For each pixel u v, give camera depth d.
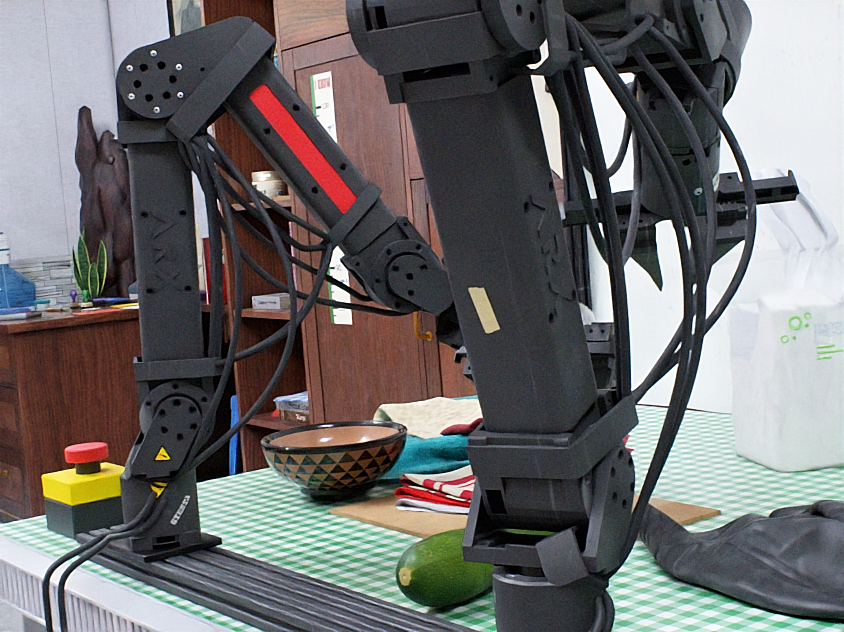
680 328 0.761
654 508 1.072
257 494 1.398
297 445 1.402
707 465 1.364
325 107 3.361
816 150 1.505
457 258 0.695
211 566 1.048
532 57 0.679
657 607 0.926
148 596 1.058
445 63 0.643
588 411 0.735
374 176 3.215
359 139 3.250
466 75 0.643
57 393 4.613
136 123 1.062
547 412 0.707
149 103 1.054
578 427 0.724
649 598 0.947
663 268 1.716
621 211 0.990
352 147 3.280
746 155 1.588
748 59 1.570
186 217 1.081
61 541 1.260
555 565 0.710
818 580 0.902
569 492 0.715
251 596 0.958
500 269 0.685
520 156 0.669
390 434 1.388
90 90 6.585
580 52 0.678
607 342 1.177
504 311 0.694
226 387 5.589
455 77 0.647
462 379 3.016
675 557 0.993
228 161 1.058
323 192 1.102
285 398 3.773
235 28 1.063
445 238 0.693
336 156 1.102
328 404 3.519
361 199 1.106
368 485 1.336
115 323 4.722
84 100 6.569
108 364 4.712
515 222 0.671
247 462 3.951
